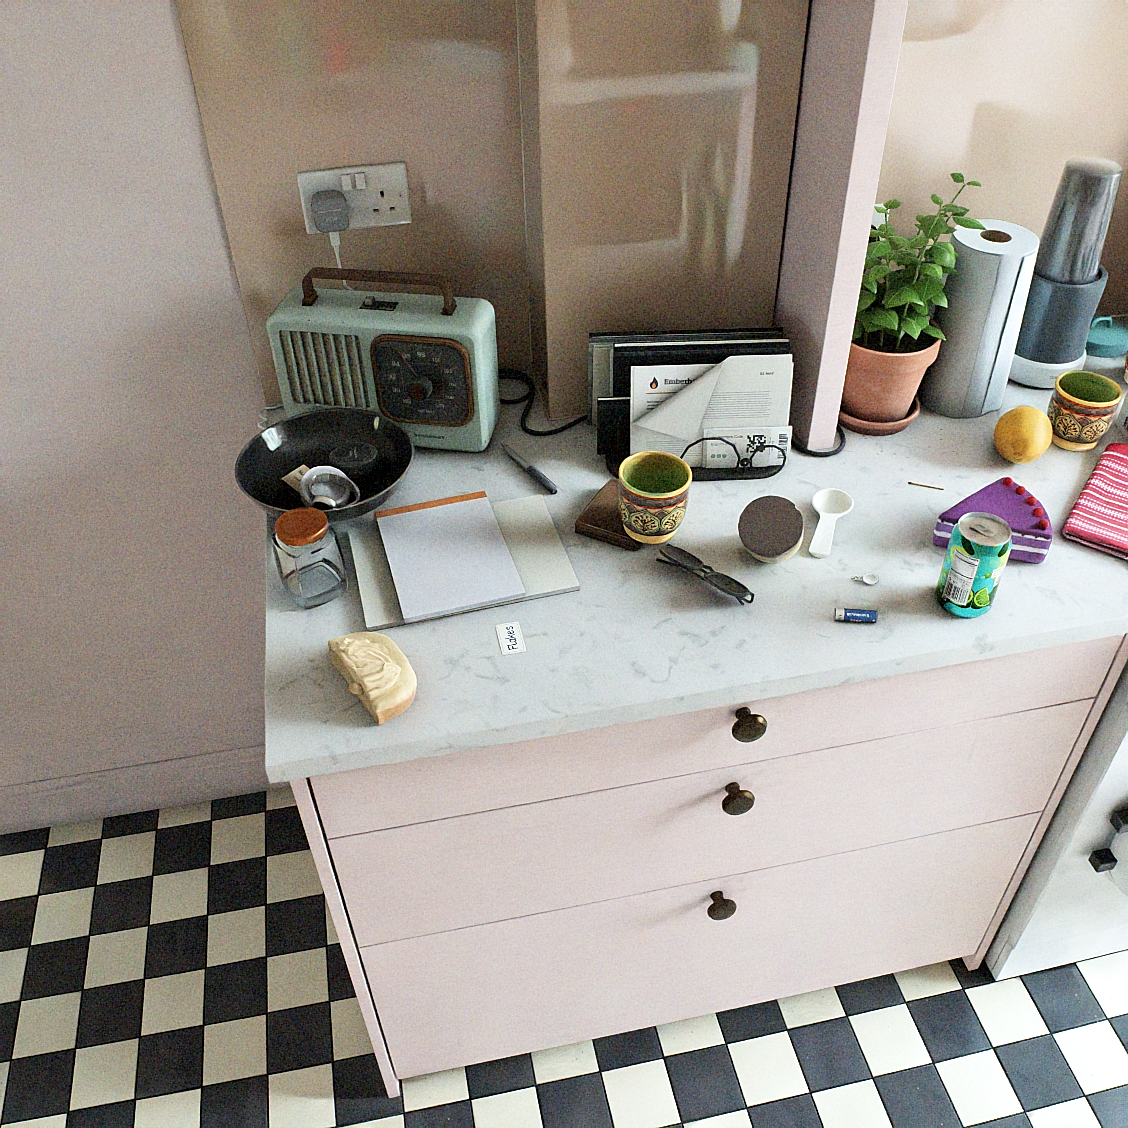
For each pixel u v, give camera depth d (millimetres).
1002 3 1410
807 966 1714
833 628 1245
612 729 1219
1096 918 1747
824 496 1416
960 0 1396
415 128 1408
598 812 1318
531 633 1249
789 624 1252
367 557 1345
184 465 1672
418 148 1426
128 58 1286
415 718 1154
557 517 1411
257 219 1443
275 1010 1834
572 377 1544
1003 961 1793
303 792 1181
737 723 1219
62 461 1623
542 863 1366
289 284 1512
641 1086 1726
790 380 1413
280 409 1622
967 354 1501
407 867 1312
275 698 1179
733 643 1230
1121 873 1574
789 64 1313
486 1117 1693
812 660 1207
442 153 1437
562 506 1428
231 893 2010
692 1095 1713
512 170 1472
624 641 1236
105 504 1688
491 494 1451
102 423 1596
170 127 1348
